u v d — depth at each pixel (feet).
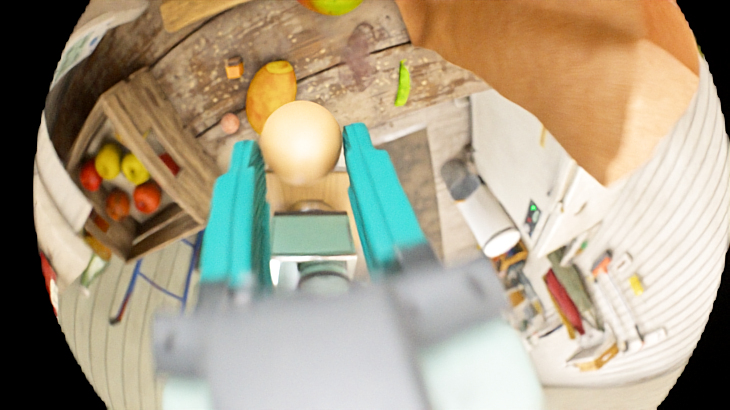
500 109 3.334
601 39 0.222
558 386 6.321
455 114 4.830
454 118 4.896
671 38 0.238
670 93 0.290
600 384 3.634
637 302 2.785
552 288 5.739
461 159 5.782
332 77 1.174
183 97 0.979
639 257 2.795
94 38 0.258
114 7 0.291
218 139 1.222
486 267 0.188
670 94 0.289
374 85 1.260
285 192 2.424
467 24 0.575
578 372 5.036
